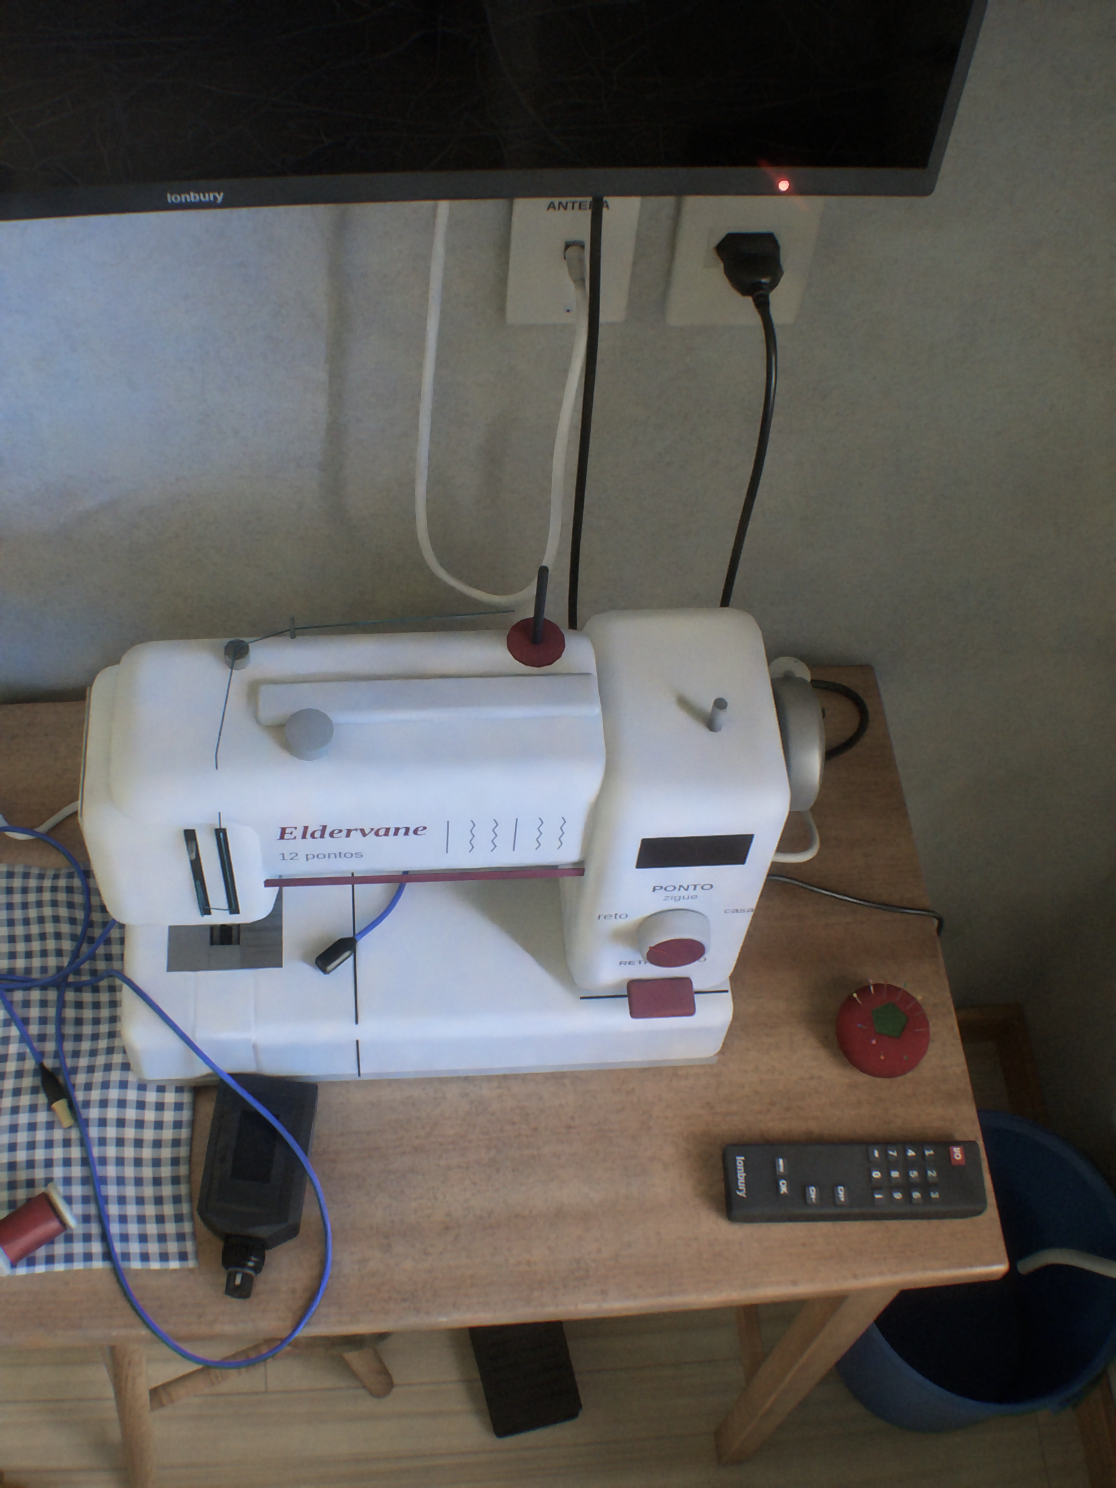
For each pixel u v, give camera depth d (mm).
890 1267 1029
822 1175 1041
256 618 1205
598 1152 1064
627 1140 1069
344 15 711
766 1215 1029
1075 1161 1593
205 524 1119
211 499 1100
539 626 900
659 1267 1026
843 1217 1035
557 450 956
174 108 742
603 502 1134
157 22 704
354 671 901
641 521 1153
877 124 780
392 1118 1071
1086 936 1693
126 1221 1027
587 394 962
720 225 935
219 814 868
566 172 793
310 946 1052
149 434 1046
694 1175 1058
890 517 1169
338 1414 1676
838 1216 1033
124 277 942
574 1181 1053
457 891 1076
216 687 893
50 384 1003
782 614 1251
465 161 782
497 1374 1660
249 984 1037
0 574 1141
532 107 759
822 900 1165
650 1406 1692
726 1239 1036
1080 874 1631
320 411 1043
